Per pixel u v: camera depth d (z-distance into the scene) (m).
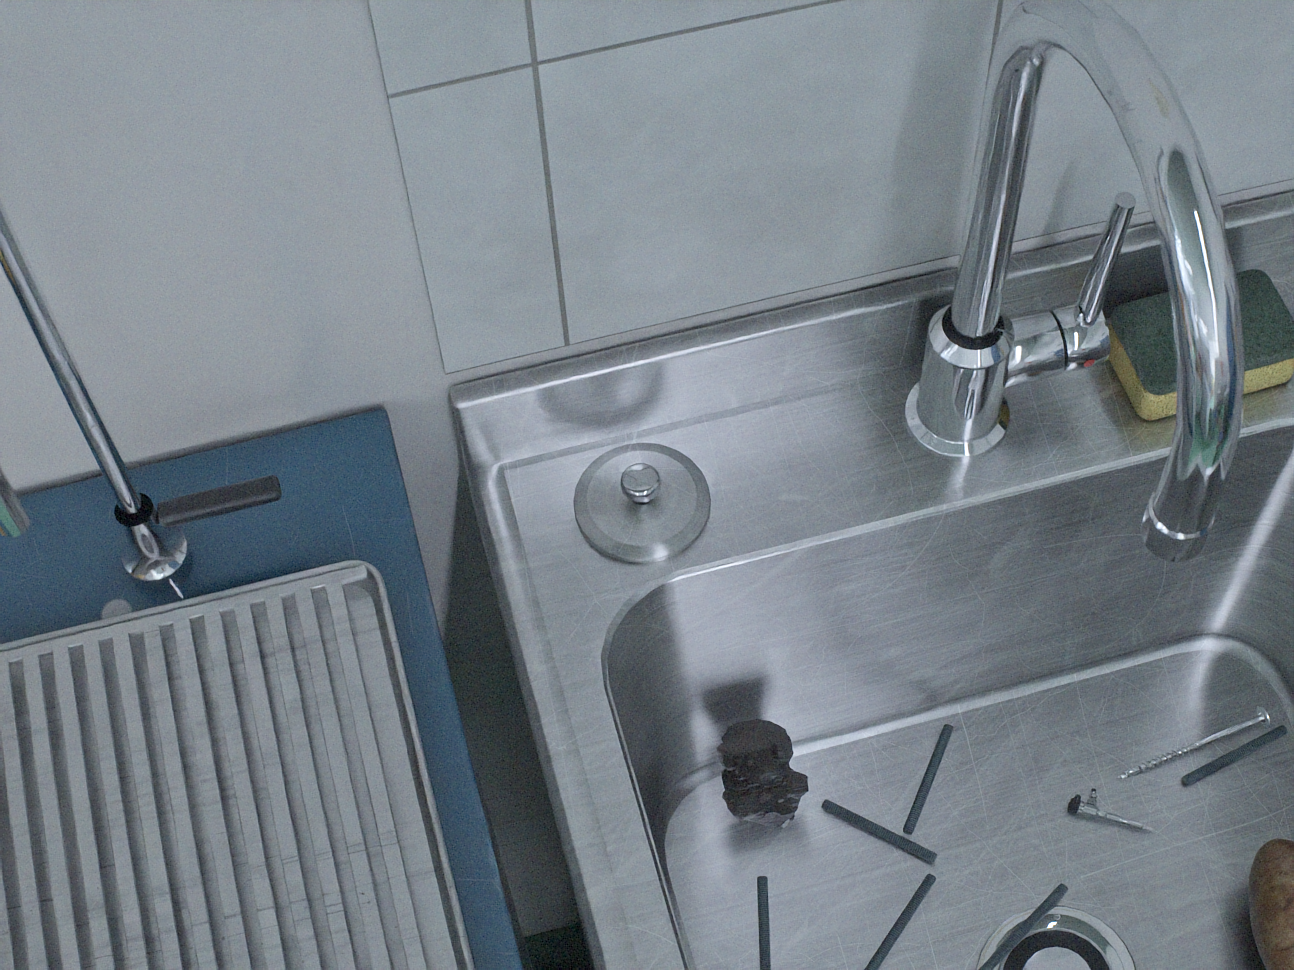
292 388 0.953
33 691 0.883
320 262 0.881
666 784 1.158
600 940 0.894
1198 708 1.184
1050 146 0.941
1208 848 1.138
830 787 1.167
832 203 0.936
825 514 1.006
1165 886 1.127
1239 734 1.174
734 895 1.135
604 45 0.808
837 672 1.119
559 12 0.785
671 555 0.994
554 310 0.950
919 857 1.143
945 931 1.119
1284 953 1.055
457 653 1.223
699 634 1.044
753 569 1.004
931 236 0.978
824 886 1.136
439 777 0.874
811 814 1.159
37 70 0.741
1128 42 0.688
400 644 0.908
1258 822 1.145
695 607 1.020
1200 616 1.184
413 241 0.886
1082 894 1.127
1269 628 1.176
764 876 1.134
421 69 0.792
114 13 0.728
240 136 0.801
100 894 0.833
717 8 0.806
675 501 1.003
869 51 0.852
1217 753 1.168
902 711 1.181
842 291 1.004
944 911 1.125
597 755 0.943
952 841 1.147
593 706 0.956
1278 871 1.069
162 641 0.908
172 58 0.755
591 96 0.831
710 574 0.997
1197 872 1.131
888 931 1.120
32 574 0.933
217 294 0.880
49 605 0.924
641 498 0.988
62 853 0.843
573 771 0.937
